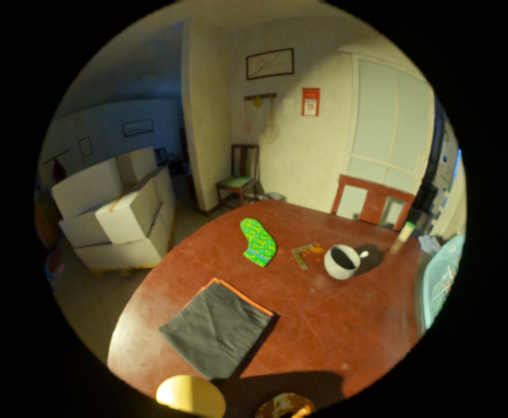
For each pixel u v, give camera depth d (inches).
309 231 17.93
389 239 14.68
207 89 47.16
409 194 15.41
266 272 12.75
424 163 26.59
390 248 13.20
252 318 8.66
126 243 31.21
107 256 30.34
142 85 77.88
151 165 53.96
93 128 76.20
